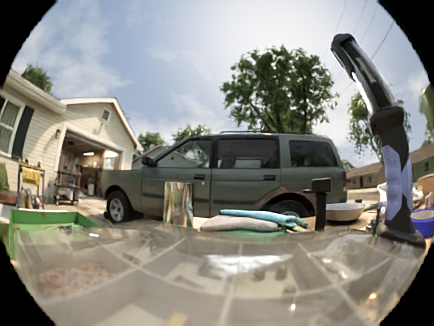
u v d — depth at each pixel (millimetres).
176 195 207
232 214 279
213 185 1668
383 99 64
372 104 83
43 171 827
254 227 212
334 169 1458
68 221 391
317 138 1724
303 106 5436
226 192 1625
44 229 197
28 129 844
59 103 1544
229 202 1591
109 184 1972
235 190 1612
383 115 67
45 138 1475
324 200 219
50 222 268
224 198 1615
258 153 3026
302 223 269
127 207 1855
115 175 1987
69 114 2192
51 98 1242
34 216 173
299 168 1569
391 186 62
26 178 473
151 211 1778
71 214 424
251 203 1546
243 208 1562
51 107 1415
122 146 4758
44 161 1493
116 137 4395
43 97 1003
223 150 2961
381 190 198
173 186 205
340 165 1486
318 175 1468
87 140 3199
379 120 74
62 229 224
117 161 5330
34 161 1145
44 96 1010
